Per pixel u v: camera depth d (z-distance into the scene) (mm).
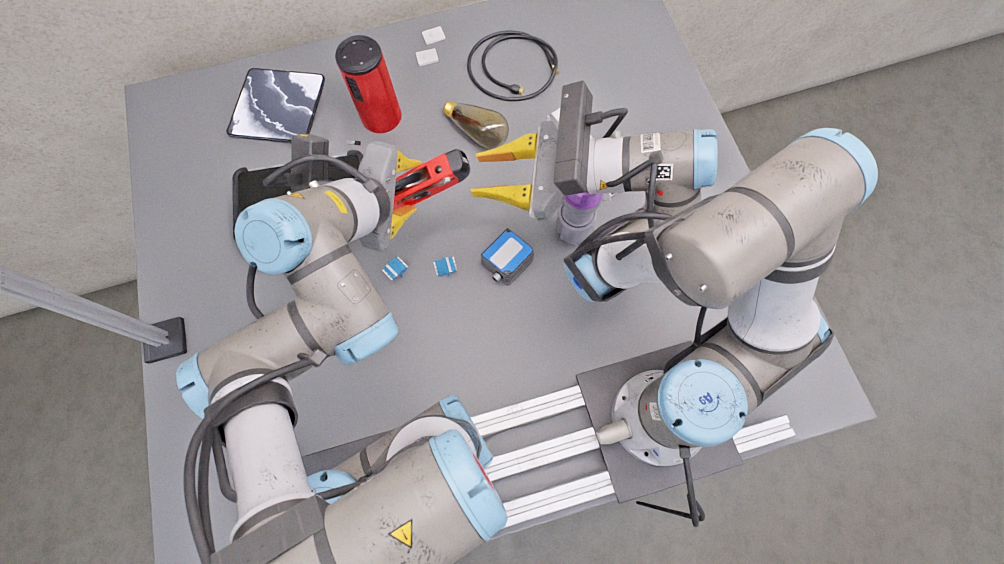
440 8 1138
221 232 906
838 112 1909
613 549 1457
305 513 341
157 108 993
